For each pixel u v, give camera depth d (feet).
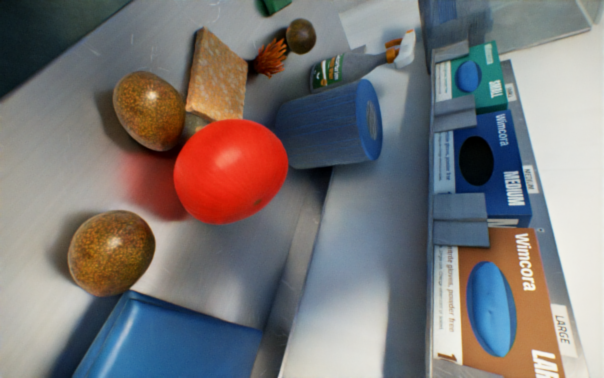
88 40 0.929
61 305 0.835
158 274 1.103
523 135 1.582
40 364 0.788
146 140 0.959
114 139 0.985
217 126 0.980
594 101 1.528
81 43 0.912
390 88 2.544
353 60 2.127
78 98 0.897
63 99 0.862
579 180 1.337
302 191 2.136
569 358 0.991
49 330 0.808
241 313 1.497
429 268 1.159
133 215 0.862
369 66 2.077
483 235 1.153
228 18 1.517
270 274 1.736
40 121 0.812
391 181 1.904
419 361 1.231
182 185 0.964
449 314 1.071
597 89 1.560
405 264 1.518
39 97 0.813
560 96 1.648
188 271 1.223
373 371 1.296
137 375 0.842
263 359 1.554
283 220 1.891
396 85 2.525
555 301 1.099
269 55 1.610
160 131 0.941
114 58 0.998
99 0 3.366
